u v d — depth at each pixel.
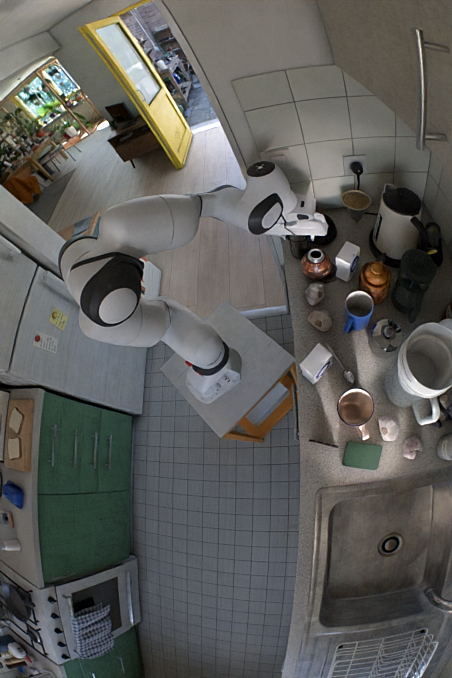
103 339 0.555
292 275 0.891
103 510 1.390
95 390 1.509
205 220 2.406
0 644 0.545
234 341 1.086
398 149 0.622
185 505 1.608
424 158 0.619
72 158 4.741
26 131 5.155
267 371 0.999
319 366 0.664
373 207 0.867
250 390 0.997
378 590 0.555
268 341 1.037
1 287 0.991
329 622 0.475
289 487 1.444
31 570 0.827
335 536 0.701
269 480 1.500
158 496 1.688
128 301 0.445
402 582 0.532
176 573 1.437
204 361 0.709
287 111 0.586
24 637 0.673
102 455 1.500
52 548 0.979
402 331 0.700
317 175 0.792
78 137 5.251
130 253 0.457
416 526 0.604
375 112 0.525
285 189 0.608
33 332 1.153
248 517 1.455
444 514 0.518
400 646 0.315
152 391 1.983
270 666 0.920
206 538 1.481
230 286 2.057
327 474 0.651
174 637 1.212
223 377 0.975
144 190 2.979
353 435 0.663
